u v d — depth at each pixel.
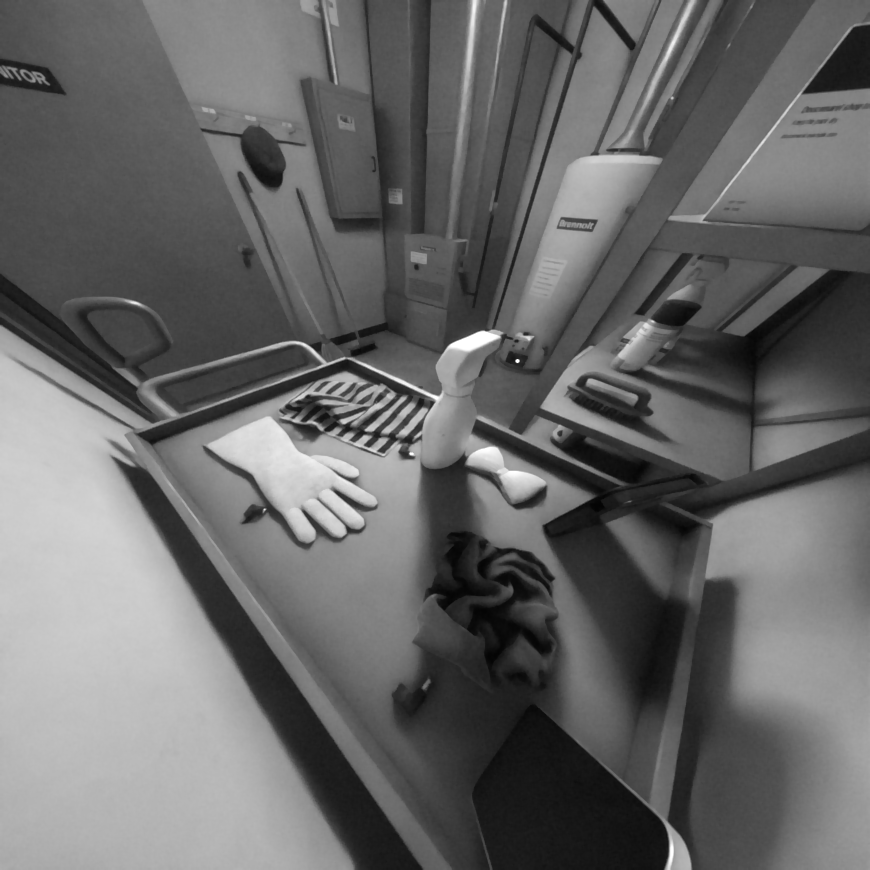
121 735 0.132
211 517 0.333
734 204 0.263
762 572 0.298
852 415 0.350
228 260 1.389
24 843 0.089
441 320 2.125
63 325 1.171
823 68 0.199
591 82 1.323
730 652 0.265
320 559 0.300
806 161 0.227
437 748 0.201
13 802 0.094
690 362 0.722
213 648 0.228
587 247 1.411
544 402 0.552
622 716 0.217
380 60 1.356
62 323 1.166
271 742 0.194
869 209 0.224
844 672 0.195
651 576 0.300
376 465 0.406
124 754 0.127
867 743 0.166
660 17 1.112
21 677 0.123
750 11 0.181
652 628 0.263
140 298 1.252
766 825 0.174
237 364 0.526
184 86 1.073
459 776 0.192
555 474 0.407
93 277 1.116
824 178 0.227
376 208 1.820
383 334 2.677
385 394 0.524
